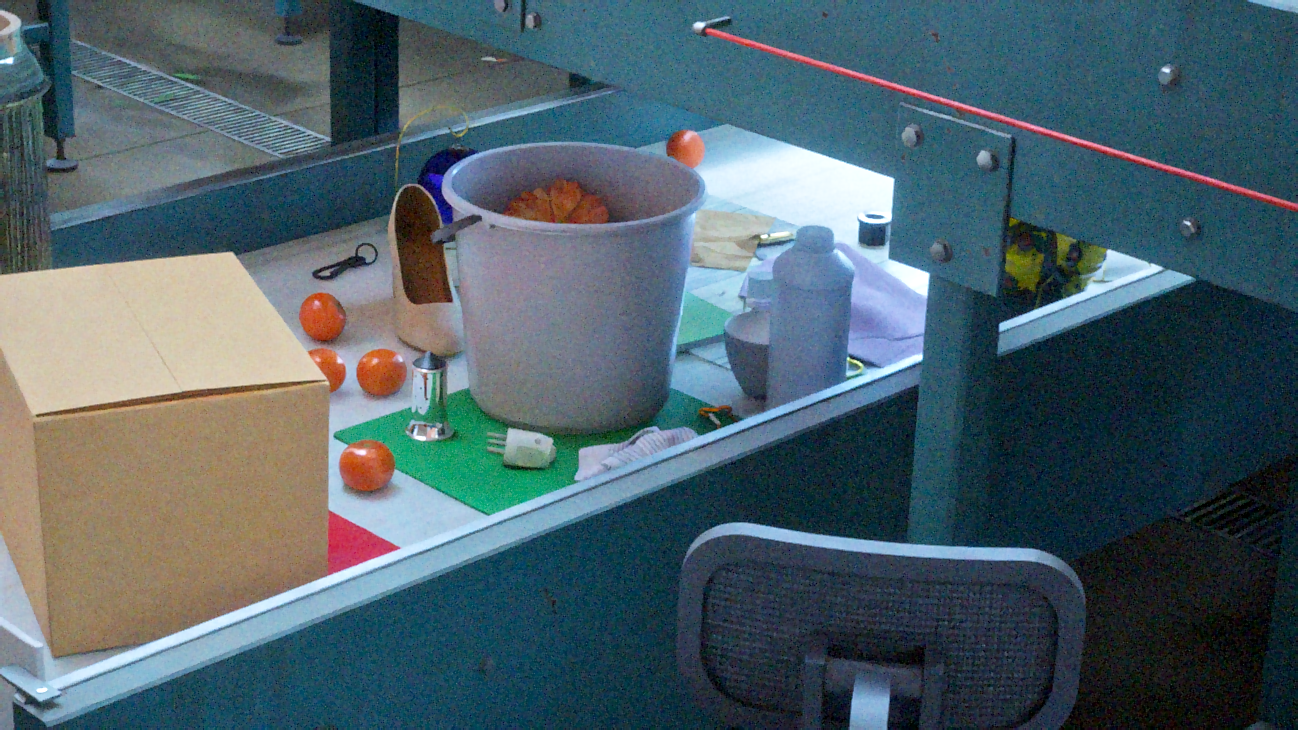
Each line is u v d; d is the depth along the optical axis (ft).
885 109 7.299
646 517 8.099
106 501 7.451
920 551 4.575
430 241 10.235
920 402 7.502
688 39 7.788
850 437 8.720
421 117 19.489
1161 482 10.245
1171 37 6.558
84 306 8.045
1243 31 6.403
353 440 9.021
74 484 7.395
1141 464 10.097
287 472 7.635
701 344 9.921
